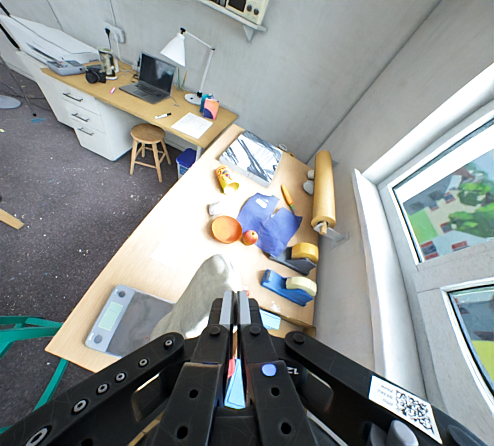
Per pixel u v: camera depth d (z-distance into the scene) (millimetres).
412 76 675
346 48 961
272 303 606
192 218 657
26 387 721
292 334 70
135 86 1180
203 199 722
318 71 1114
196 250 600
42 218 1117
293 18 918
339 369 52
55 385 691
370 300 425
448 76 493
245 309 90
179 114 1206
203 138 1158
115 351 358
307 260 640
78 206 1274
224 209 738
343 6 816
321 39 964
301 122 1437
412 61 717
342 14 842
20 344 778
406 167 653
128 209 1439
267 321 505
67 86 1015
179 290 514
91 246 1182
